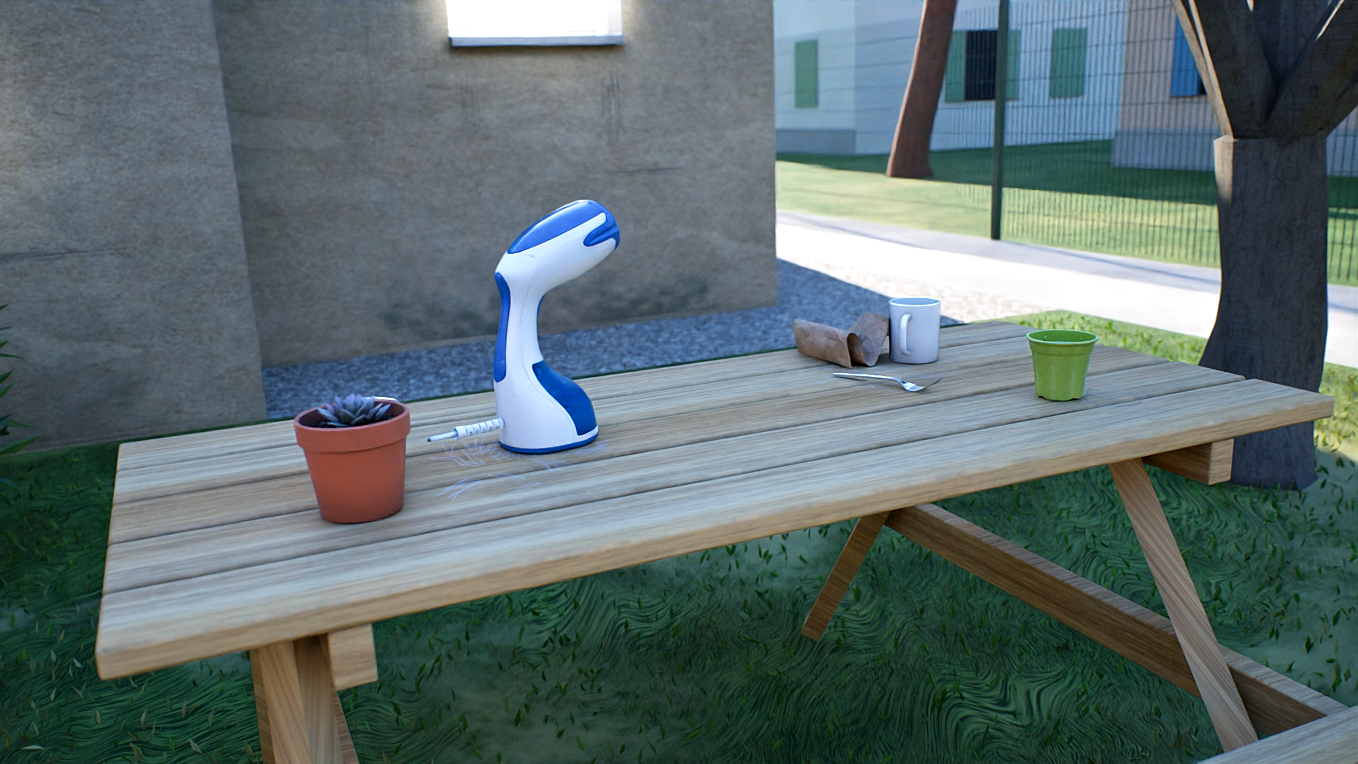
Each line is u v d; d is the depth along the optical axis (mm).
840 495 1192
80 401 4111
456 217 5544
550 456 1363
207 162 4119
